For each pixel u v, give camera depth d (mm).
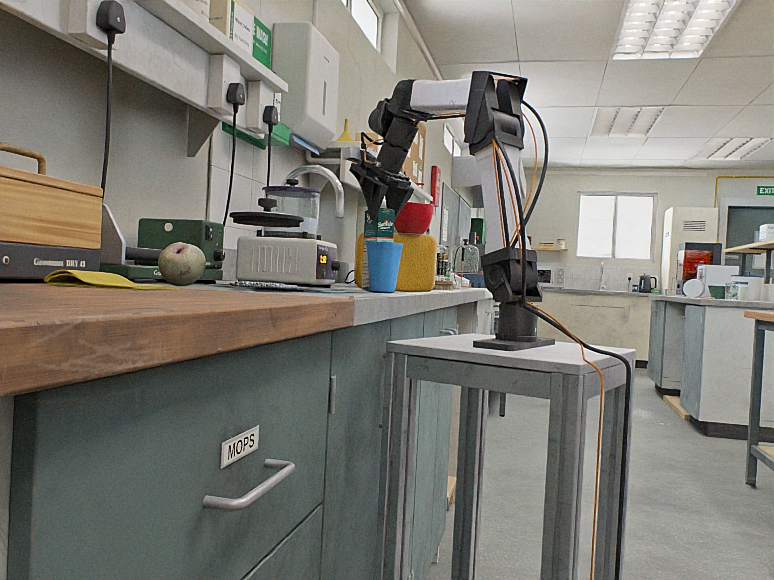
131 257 1116
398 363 1039
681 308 5656
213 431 587
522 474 3231
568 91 5278
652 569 2204
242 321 564
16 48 1089
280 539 757
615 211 8577
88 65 1258
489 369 955
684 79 4836
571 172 8594
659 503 2896
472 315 2808
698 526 2634
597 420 4651
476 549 1287
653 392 6077
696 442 4122
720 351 4283
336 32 2640
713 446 4037
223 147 1766
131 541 476
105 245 1077
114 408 448
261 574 709
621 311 7937
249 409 657
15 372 324
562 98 5484
